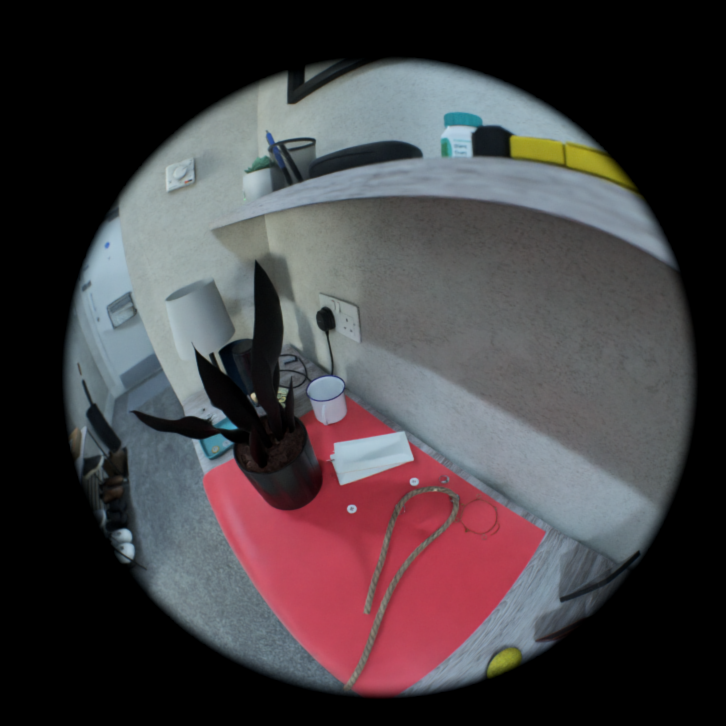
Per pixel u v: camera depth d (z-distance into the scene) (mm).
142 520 1006
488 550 356
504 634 225
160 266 500
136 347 2083
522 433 368
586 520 313
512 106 143
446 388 455
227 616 700
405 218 347
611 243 165
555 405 305
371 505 447
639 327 176
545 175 76
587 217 73
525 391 336
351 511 434
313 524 416
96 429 1201
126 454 1391
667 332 146
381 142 180
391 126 263
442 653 219
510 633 223
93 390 1456
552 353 281
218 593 793
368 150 189
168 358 626
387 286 446
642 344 179
